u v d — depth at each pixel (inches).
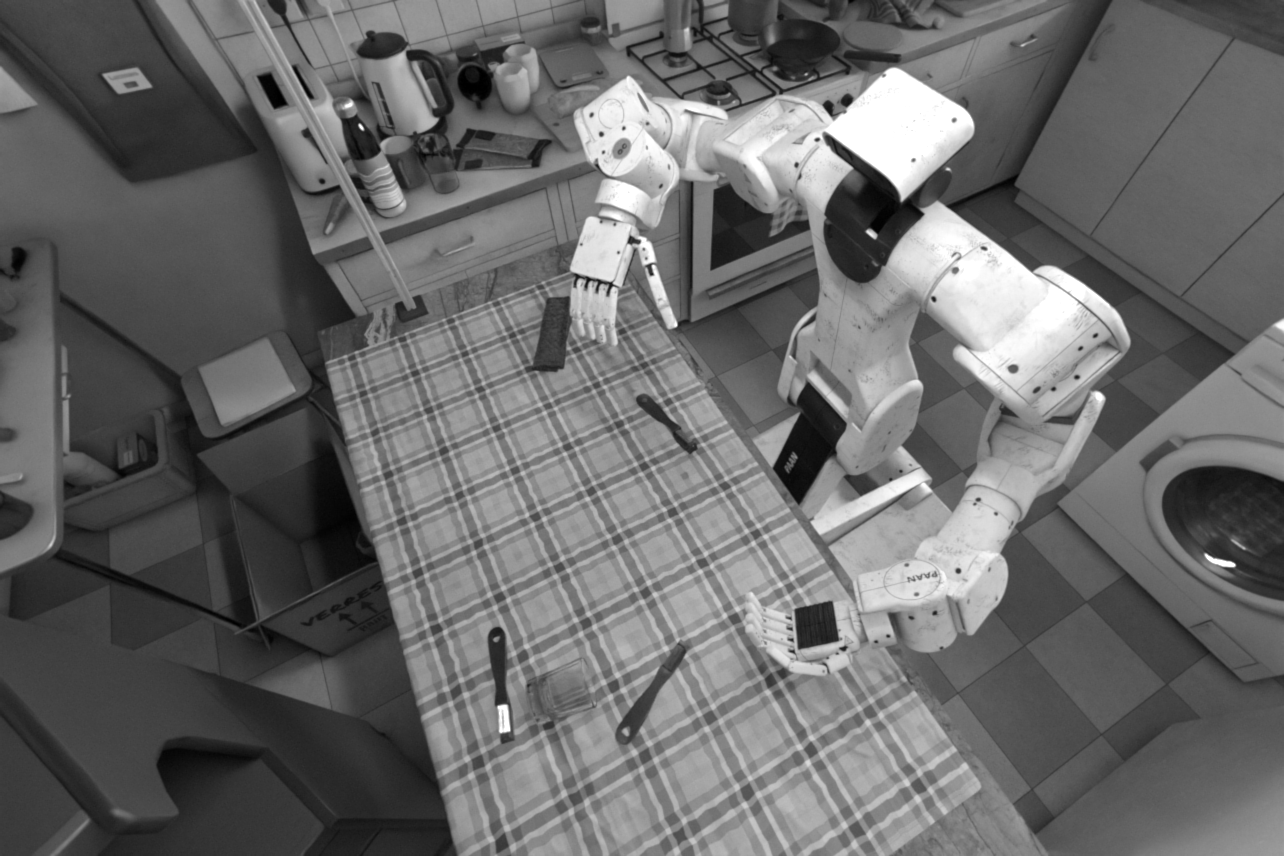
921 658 67.06
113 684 31.07
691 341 93.03
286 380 67.52
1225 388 53.77
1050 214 104.86
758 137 34.26
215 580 73.64
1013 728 63.11
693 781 34.00
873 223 34.06
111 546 76.42
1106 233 95.28
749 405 86.29
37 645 29.67
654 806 33.38
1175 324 93.00
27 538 45.20
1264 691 64.92
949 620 30.82
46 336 56.12
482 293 55.52
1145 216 89.51
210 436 63.94
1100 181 92.88
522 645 38.27
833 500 64.37
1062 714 63.77
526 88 64.12
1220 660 66.56
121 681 31.95
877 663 37.25
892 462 63.99
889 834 32.49
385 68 57.17
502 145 62.08
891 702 36.02
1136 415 84.07
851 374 37.28
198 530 77.32
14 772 23.60
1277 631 59.34
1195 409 56.67
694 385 49.25
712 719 35.72
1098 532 72.44
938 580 30.29
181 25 58.00
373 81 58.12
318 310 85.55
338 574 73.39
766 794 33.58
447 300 55.13
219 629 70.41
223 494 80.08
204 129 61.91
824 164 30.24
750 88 71.00
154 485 75.75
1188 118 80.57
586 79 68.29
